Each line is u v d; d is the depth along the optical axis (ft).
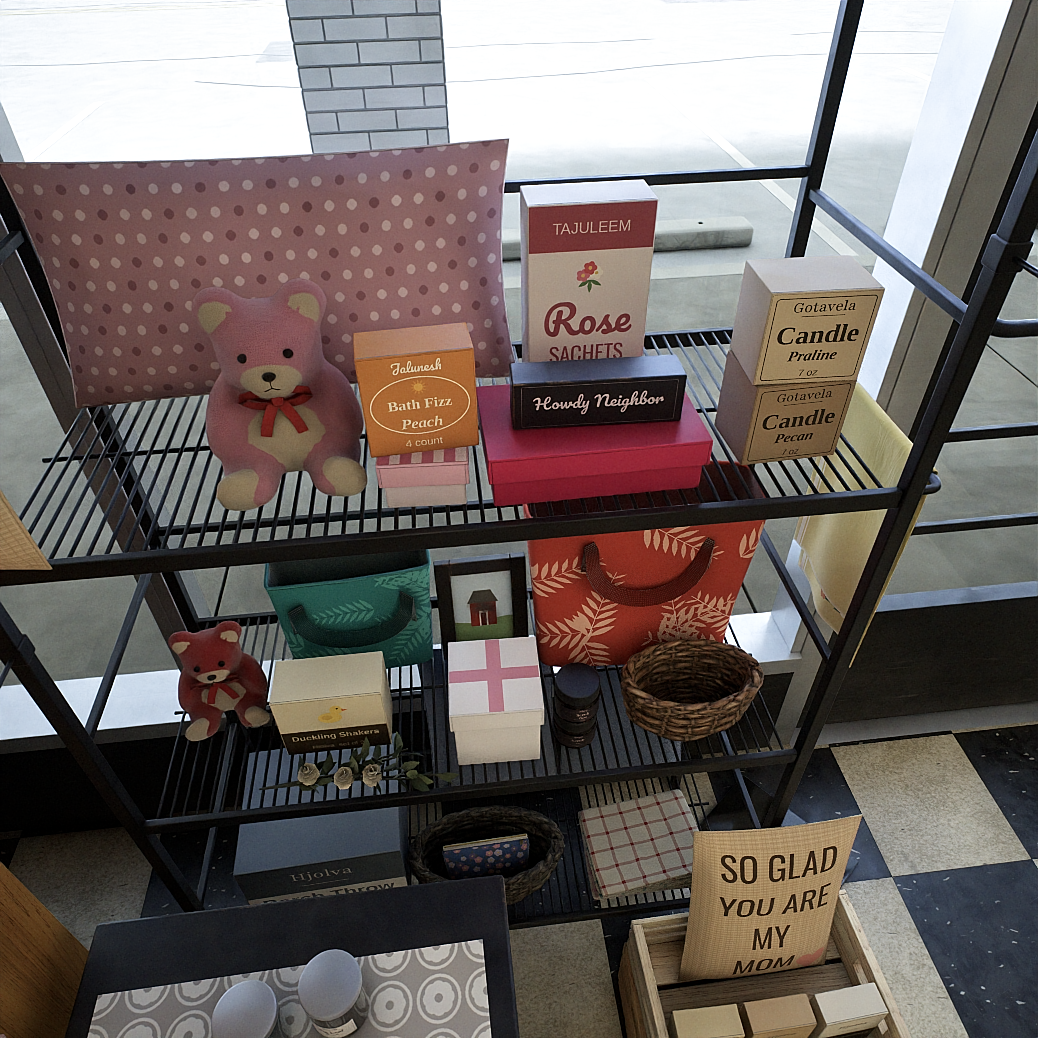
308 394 2.259
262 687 3.491
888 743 5.925
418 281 2.611
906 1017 4.531
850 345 2.266
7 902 2.825
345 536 2.276
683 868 4.303
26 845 5.408
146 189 2.433
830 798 5.588
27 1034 2.877
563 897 5.083
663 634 3.640
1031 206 1.816
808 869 3.675
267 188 2.465
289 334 2.172
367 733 3.354
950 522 4.628
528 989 4.673
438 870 4.399
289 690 3.203
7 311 3.089
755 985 4.165
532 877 4.081
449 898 3.110
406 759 5.040
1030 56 2.894
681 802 4.604
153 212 2.438
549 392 2.274
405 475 2.282
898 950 4.808
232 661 3.352
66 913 5.052
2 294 3.043
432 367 2.126
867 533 3.025
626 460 2.306
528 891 4.224
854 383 2.371
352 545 2.280
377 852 3.995
